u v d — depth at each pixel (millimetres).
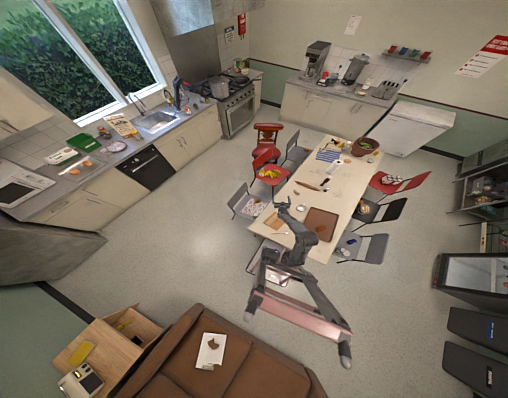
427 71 2304
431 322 1861
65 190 1611
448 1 1780
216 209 2512
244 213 2014
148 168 2229
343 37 2374
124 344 1291
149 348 1512
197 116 2370
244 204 2076
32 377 1107
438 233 2394
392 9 1982
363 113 2713
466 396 1576
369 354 1713
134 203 2507
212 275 2055
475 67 2081
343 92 2584
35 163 1702
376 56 2392
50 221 1673
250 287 1998
